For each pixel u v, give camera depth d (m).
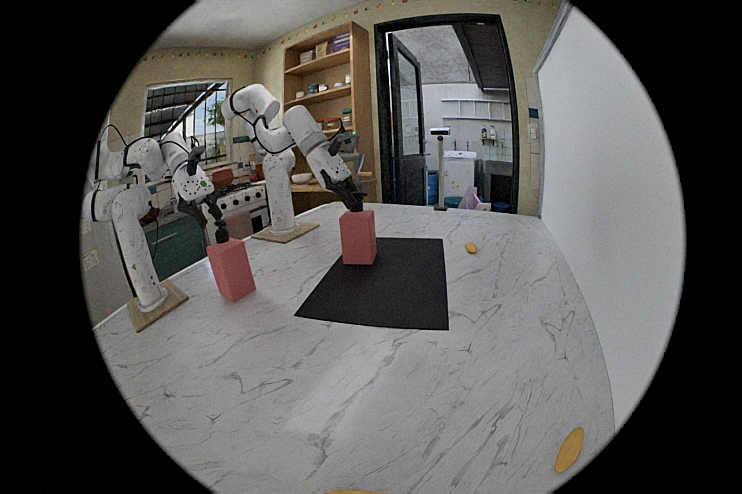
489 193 3.832
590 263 0.411
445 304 0.478
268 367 0.328
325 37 1.323
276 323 0.437
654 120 0.113
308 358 0.356
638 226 0.210
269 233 0.933
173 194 1.424
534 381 0.266
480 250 0.716
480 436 0.206
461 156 4.228
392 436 0.225
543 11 0.726
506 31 0.956
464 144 4.352
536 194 1.296
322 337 0.405
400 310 0.470
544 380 0.261
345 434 0.228
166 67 0.925
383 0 1.155
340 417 0.253
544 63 0.610
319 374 0.325
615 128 0.247
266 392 0.280
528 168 1.268
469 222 0.978
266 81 1.823
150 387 0.203
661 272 0.136
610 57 0.162
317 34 1.249
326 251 0.765
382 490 0.150
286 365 0.337
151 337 0.323
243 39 1.393
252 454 0.173
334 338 0.403
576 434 0.144
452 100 4.111
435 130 1.051
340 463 0.186
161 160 0.419
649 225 0.175
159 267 0.994
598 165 0.361
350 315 0.461
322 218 1.129
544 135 0.870
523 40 0.935
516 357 0.321
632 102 0.157
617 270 0.276
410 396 0.285
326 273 0.624
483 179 4.430
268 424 0.227
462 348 0.362
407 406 0.269
